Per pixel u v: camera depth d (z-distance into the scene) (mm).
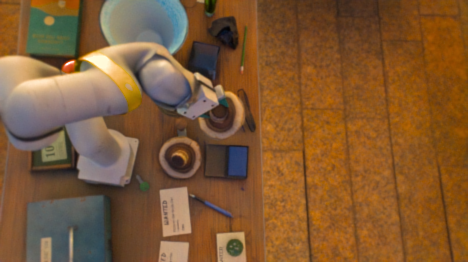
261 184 1196
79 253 1025
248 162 1207
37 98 635
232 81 1259
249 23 1308
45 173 1146
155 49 779
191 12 1297
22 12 1243
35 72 749
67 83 664
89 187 1148
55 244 1025
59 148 1156
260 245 1157
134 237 1130
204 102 853
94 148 905
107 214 1088
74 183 1147
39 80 657
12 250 1096
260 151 1218
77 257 1023
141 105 1215
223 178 1189
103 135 919
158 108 1218
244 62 1277
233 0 1321
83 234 1036
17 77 719
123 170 1093
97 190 1149
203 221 1157
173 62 767
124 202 1148
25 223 1113
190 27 1286
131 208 1146
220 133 970
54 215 1040
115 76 702
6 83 713
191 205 1164
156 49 780
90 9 1266
